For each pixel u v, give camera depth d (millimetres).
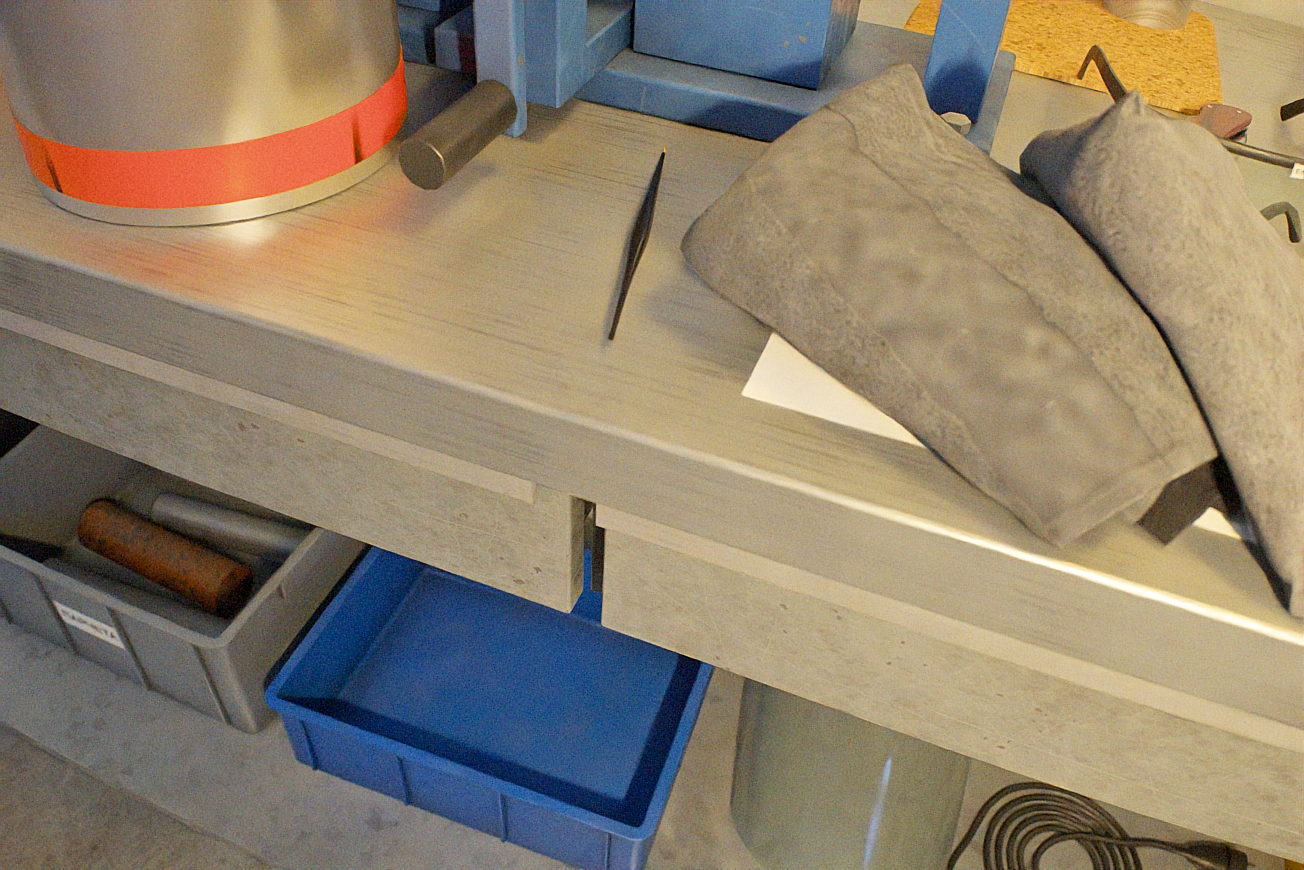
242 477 516
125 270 389
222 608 1168
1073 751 415
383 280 393
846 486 323
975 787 1063
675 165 477
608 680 1128
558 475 362
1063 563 304
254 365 387
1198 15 694
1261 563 308
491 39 415
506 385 351
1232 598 297
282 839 978
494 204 441
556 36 444
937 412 314
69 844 1110
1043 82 579
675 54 513
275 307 376
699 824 1016
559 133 494
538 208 441
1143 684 343
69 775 1174
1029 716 411
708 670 1008
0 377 548
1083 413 294
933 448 338
